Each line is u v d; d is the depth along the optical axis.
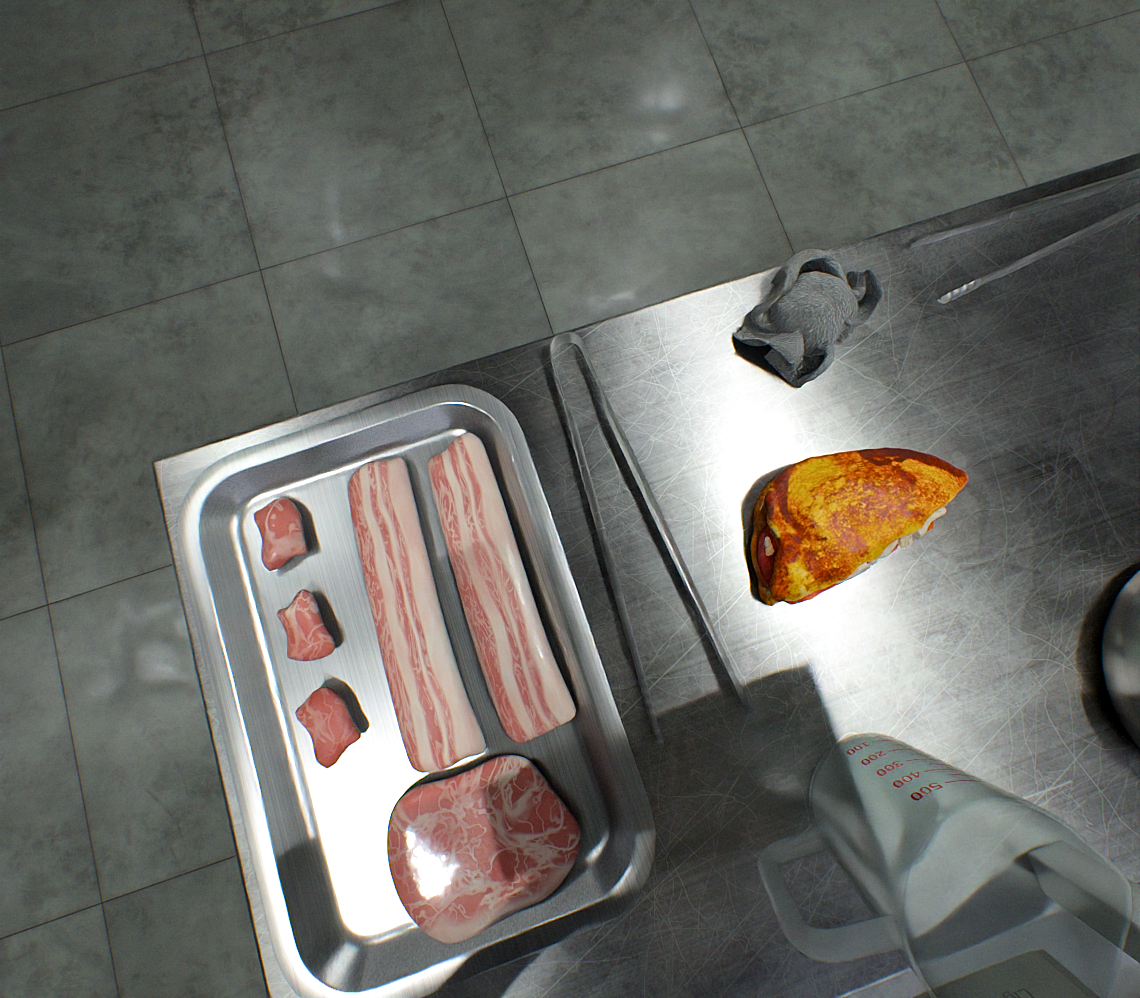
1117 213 0.399
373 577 0.360
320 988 0.321
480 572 0.361
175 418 1.266
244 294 1.313
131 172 1.359
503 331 1.303
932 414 0.394
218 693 0.345
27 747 1.158
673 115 1.393
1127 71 1.421
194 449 0.387
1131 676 0.343
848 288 0.375
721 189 1.363
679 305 0.405
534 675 0.351
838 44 1.427
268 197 1.351
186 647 1.190
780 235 1.345
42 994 1.089
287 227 1.340
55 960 1.098
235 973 1.097
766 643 0.369
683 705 0.363
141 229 1.336
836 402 0.394
